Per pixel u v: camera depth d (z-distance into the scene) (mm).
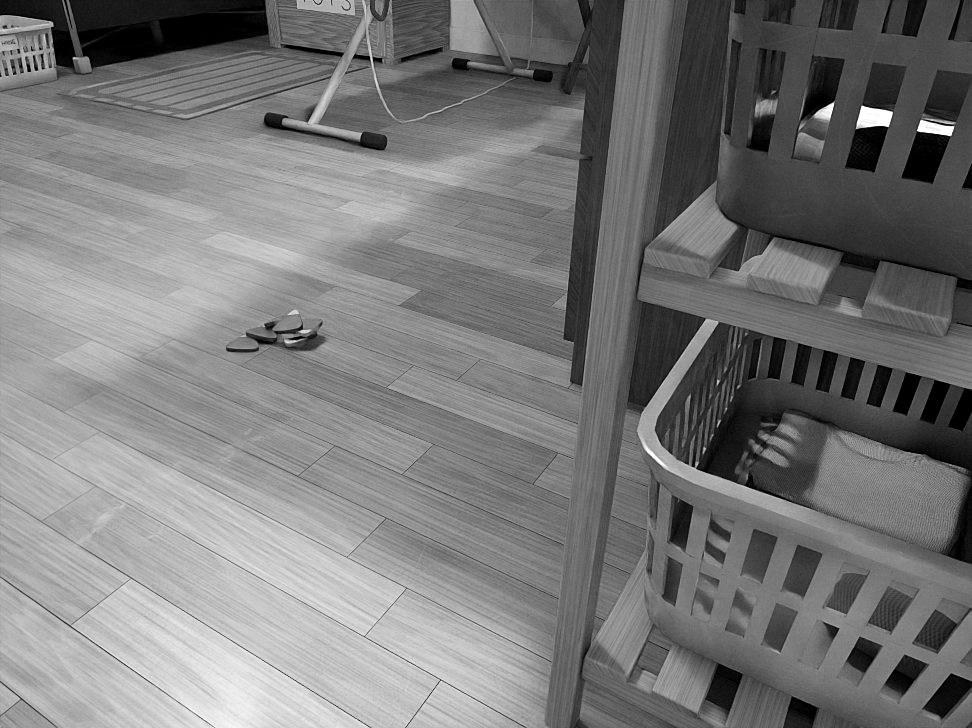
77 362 1121
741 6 404
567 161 1975
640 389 1040
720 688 684
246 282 1352
